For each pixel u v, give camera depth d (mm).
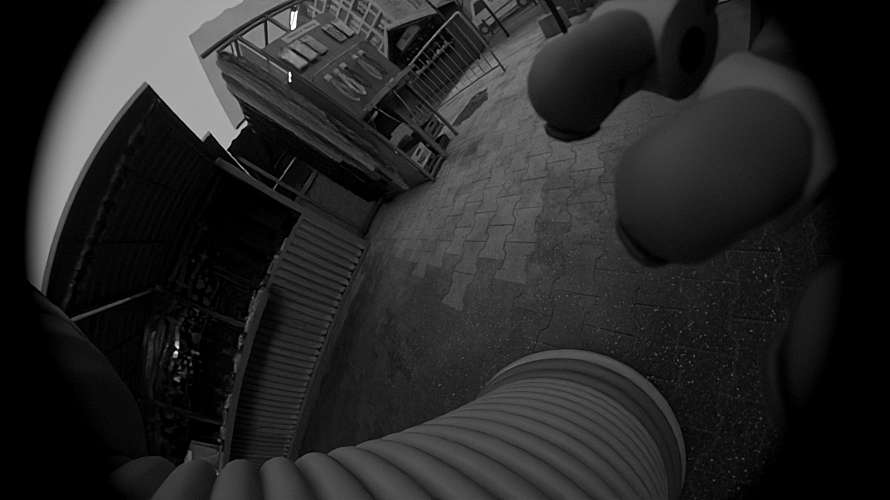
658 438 130
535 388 275
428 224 1539
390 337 1200
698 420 147
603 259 534
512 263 813
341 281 2210
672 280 342
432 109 1833
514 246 846
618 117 653
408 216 1930
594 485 69
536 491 70
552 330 562
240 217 1559
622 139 611
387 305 1420
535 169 953
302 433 1542
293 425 1671
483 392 415
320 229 2049
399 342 1109
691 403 180
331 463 88
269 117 1235
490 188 1170
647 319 361
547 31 1617
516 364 491
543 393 243
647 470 81
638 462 88
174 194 854
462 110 2485
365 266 2209
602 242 558
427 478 88
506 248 874
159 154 562
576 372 304
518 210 922
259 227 1719
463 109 2477
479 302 844
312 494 56
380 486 75
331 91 1155
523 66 1781
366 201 2607
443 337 890
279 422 1571
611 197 585
